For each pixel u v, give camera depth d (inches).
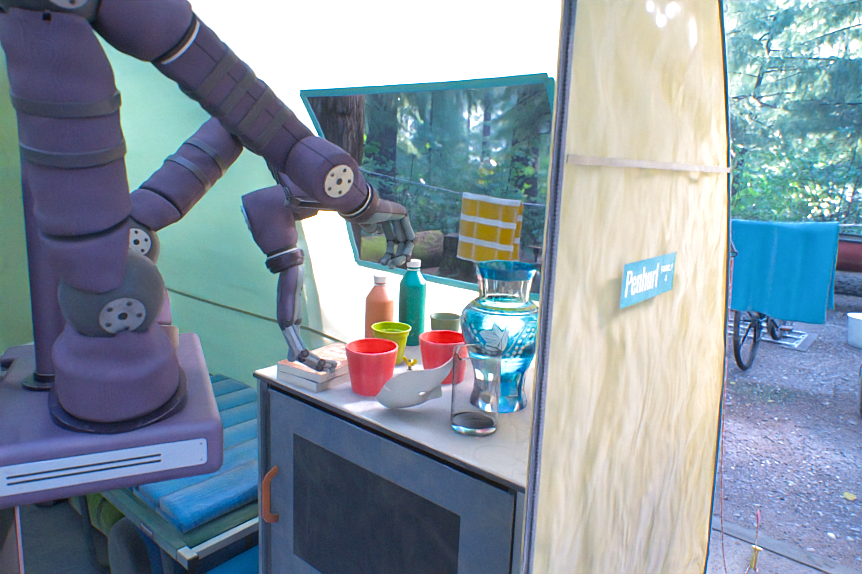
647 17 29.39
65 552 80.25
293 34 59.34
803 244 92.13
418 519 41.60
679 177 36.09
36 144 23.46
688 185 38.40
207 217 95.03
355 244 74.44
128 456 29.70
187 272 106.56
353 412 44.99
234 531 59.29
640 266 32.74
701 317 45.03
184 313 111.51
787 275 93.29
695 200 39.84
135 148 99.04
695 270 42.24
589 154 26.90
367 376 47.30
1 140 104.43
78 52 22.30
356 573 46.59
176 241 105.78
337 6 52.57
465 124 54.47
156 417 30.63
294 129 31.89
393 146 61.91
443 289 67.22
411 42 51.54
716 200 43.01
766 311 96.53
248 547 78.78
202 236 98.60
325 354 53.01
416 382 42.25
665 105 32.90
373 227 38.36
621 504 36.55
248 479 65.14
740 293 98.13
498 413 45.87
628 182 31.00
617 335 32.62
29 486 28.07
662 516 44.20
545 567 29.72
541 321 25.32
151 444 30.11
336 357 52.34
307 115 67.77
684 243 38.74
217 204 92.01
